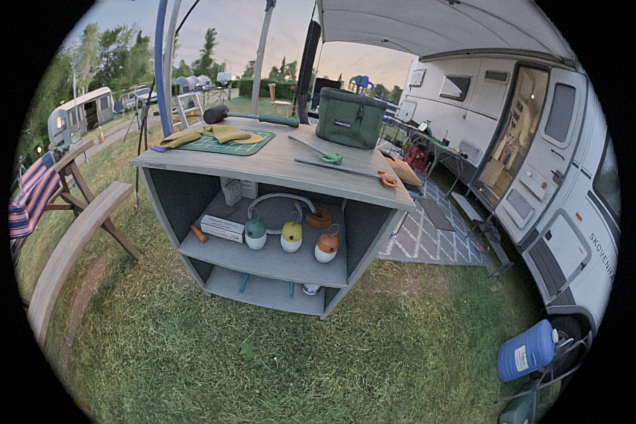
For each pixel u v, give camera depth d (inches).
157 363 14.07
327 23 67.85
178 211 17.63
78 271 14.48
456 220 69.90
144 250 30.00
